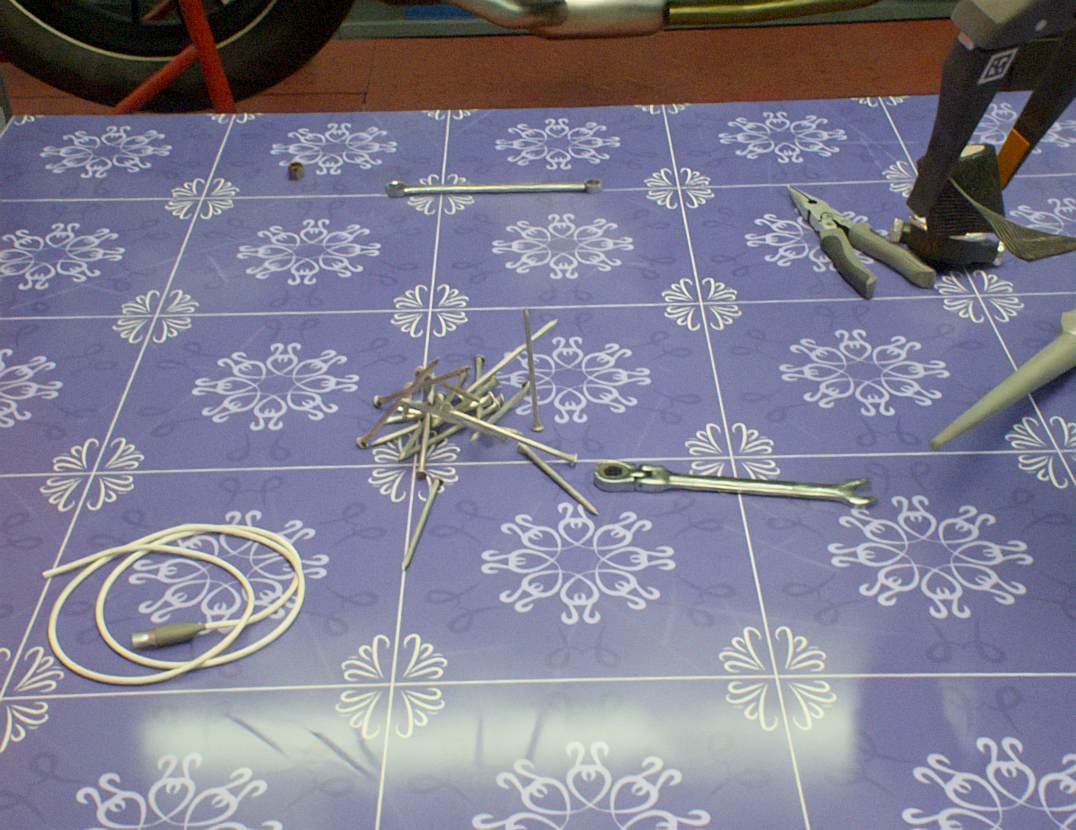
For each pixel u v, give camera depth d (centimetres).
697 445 106.0
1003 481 101.8
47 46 213.7
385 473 104.1
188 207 138.9
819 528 98.0
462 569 95.4
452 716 84.9
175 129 153.5
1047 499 100.1
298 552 97.2
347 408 110.9
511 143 149.3
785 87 235.2
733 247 130.2
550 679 87.1
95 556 96.5
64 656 89.3
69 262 130.5
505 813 79.1
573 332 119.1
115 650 89.9
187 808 80.1
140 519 100.5
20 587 95.2
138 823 79.4
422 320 121.2
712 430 107.5
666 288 124.6
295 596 93.7
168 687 87.5
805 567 94.8
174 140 151.3
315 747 83.3
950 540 96.8
